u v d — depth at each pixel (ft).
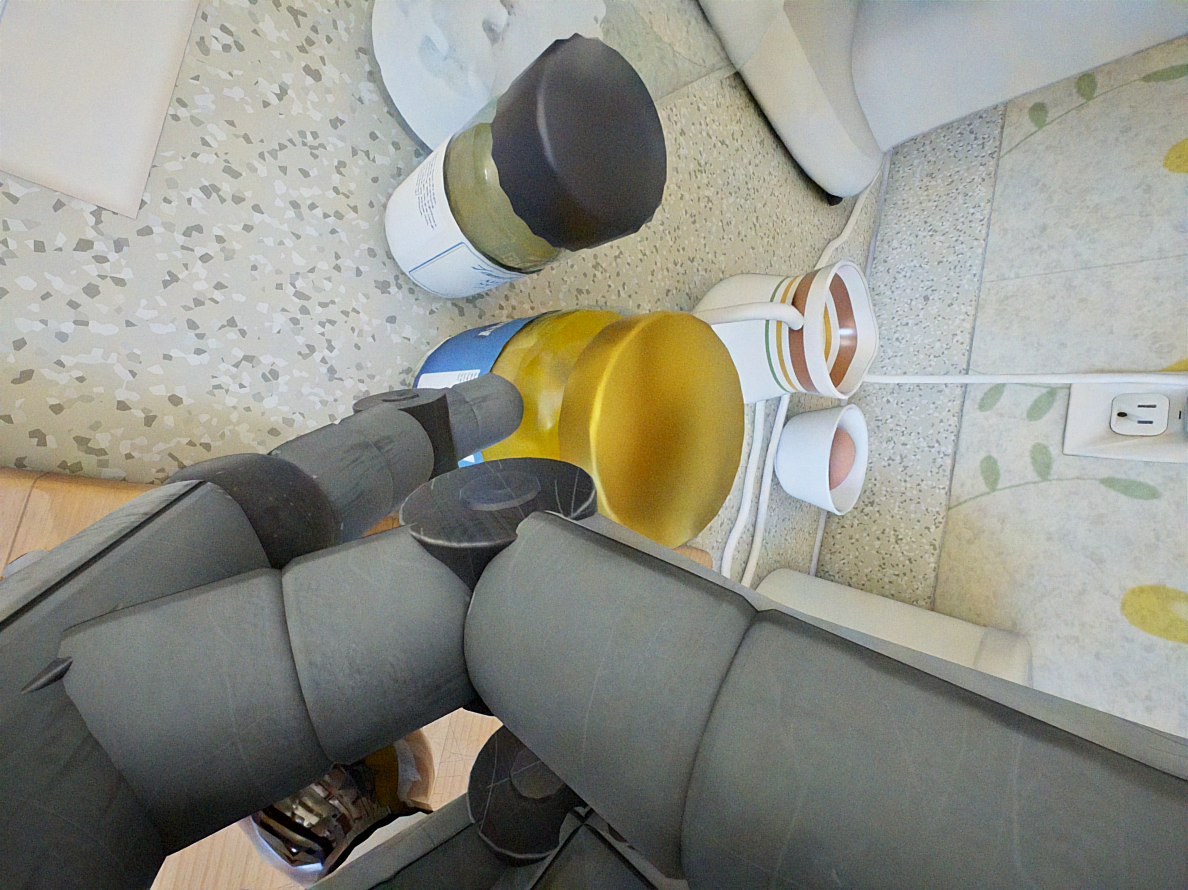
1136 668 1.020
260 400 0.486
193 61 0.430
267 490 0.165
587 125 0.330
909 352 1.464
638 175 0.368
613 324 0.376
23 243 0.371
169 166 0.425
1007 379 1.091
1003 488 1.266
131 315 0.416
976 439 1.337
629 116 0.356
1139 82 1.281
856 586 1.398
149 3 0.407
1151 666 1.006
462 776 0.618
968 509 1.308
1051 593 1.146
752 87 1.004
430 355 0.554
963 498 1.323
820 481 1.121
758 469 1.213
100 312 0.403
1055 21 0.939
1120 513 1.099
